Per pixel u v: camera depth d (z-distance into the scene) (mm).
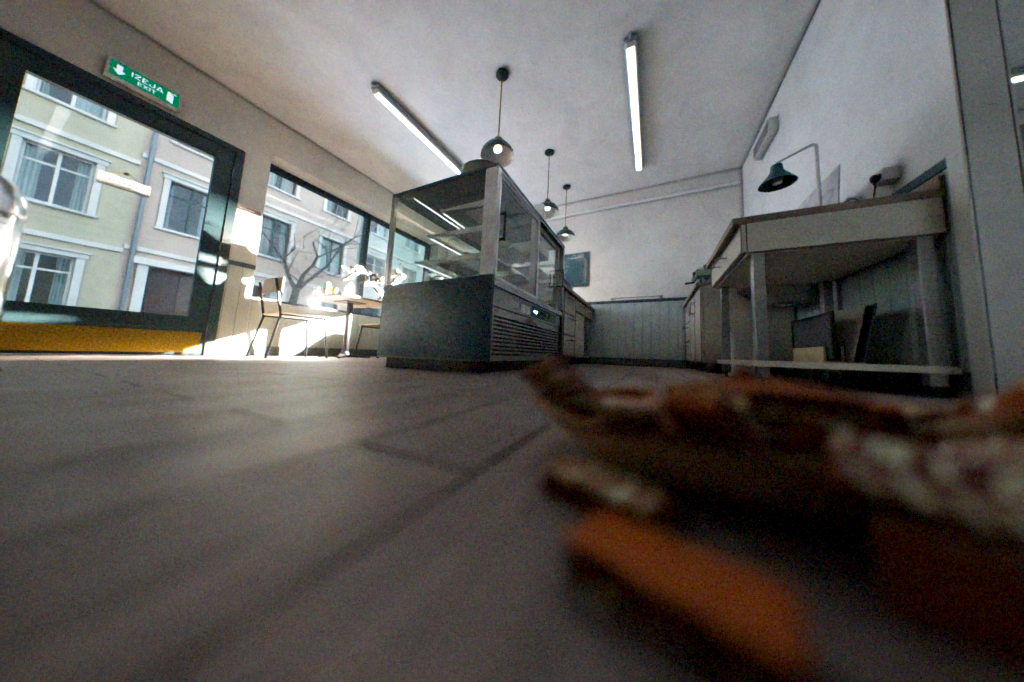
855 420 183
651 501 165
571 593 120
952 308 966
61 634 97
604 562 116
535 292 1887
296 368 1288
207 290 2337
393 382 868
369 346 3673
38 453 247
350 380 884
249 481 209
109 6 1881
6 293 838
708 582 106
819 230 1120
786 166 2166
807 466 163
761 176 2660
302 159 2975
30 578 119
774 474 172
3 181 807
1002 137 893
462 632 102
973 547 109
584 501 183
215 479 211
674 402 193
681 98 2407
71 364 1112
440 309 1469
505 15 1858
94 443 275
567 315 2662
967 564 106
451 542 150
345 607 110
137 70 2021
